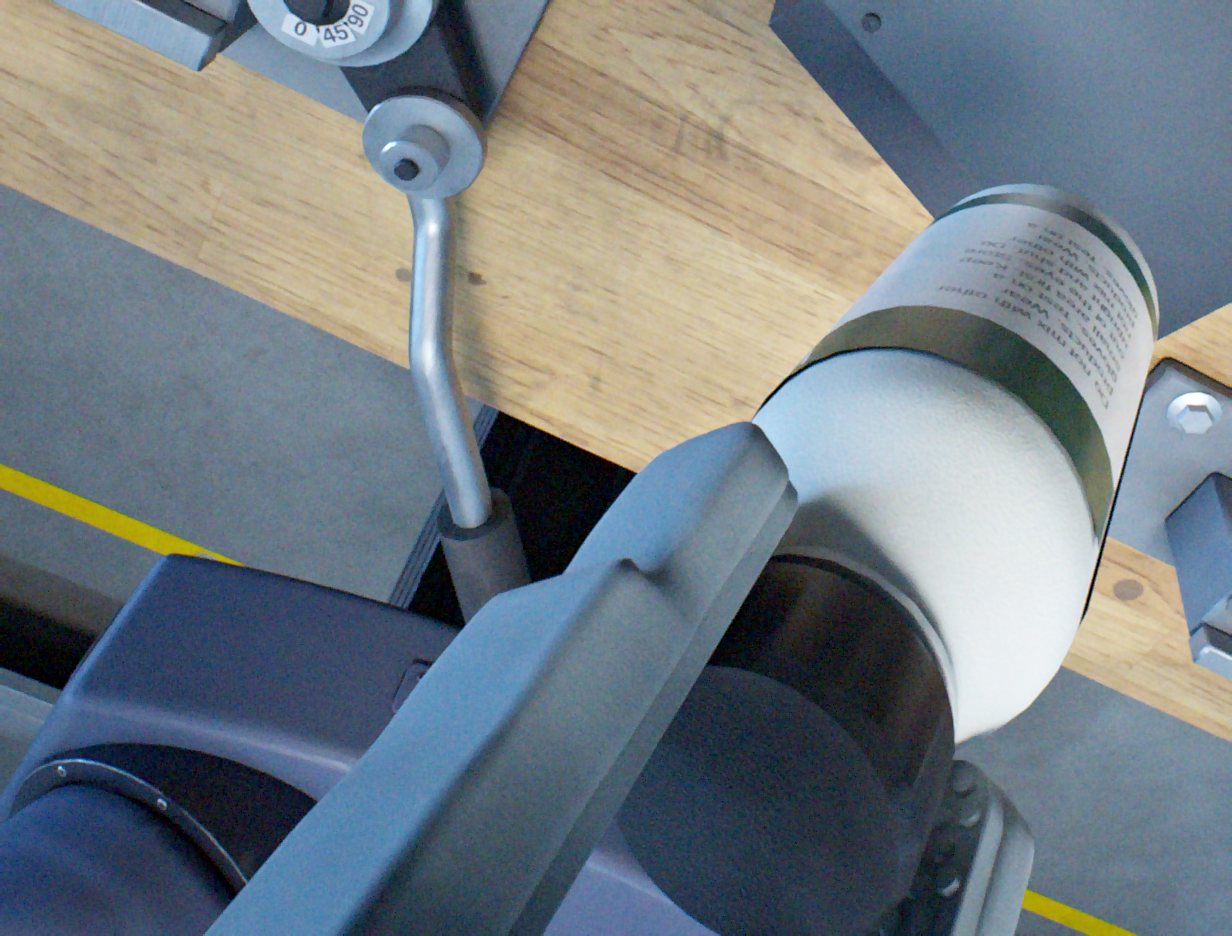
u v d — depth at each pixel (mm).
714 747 126
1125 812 2053
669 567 121
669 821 129
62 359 1749
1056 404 175
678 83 457
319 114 473
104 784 517
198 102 474
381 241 499
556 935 567
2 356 1754
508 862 94
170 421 1790
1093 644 578
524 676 105
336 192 489
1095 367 194
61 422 1805
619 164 475
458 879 91
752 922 128
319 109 472
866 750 120
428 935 88
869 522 148
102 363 1748
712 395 524
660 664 113
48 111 481
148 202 497
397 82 419
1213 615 467
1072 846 2104
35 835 491
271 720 525
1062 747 1989
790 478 156
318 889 91
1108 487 180
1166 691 589
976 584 148
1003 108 394
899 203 475
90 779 517
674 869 130
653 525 128
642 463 545
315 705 536
